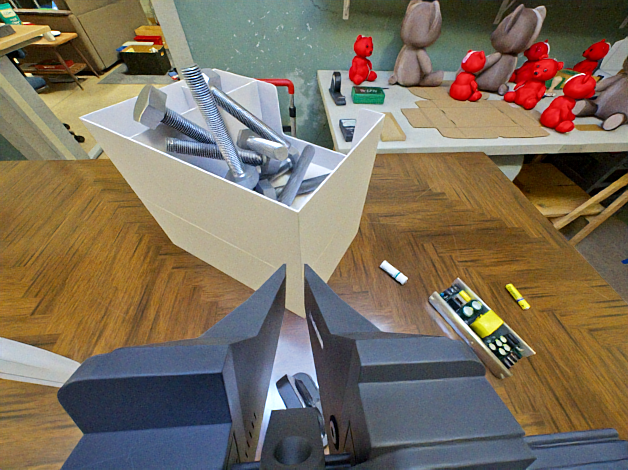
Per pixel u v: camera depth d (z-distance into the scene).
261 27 1.005
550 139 0.787
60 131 1.601
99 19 2.914
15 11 2.454
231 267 0.367
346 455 0.054
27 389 0.295
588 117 0.909
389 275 0.418
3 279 0.385
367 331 0.073
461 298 0.374
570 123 0.784
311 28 1.025
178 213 0.317
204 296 0.380
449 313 0.359
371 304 0.383
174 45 1.017
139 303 0.369
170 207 0.316
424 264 0.436
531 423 0.293
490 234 0.489
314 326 0.093
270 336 0.087
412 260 0.440
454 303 0.373
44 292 0.374
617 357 0.346
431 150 0.739
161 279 0.396
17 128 1.215
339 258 0.419
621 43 1.081
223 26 0.990
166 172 0.249
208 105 0.232
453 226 0.499
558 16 1.084
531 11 0.842
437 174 0.613
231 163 0.280
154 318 0.355
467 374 0.051
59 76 2.732
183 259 0.422
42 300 0.366
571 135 0.811
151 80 2.913
